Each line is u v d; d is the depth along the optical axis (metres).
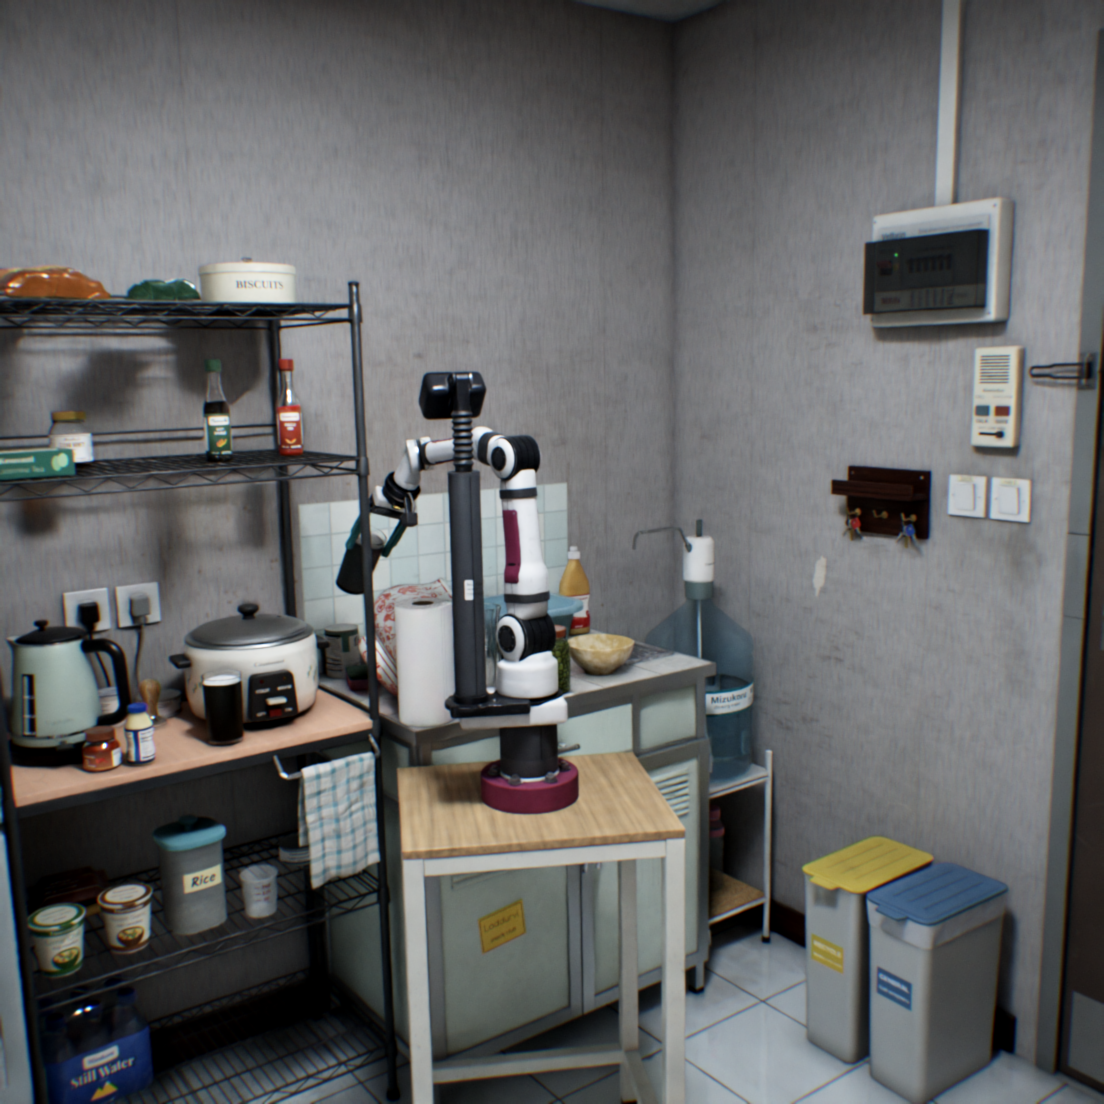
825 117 2.562
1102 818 2.229
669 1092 1.897
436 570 2.709
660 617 3.158
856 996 2.389
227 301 2.070
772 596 2.871
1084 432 2.153
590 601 3.002
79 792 1.882
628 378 2.979
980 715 2.422
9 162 2.063
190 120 2.240
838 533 2.675
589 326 2.882
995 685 2.384
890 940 2.276
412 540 2.660
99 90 2.136
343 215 2.454
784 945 2.925
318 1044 2.537
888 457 2.534
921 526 2.469
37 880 2.259
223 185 2.295
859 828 2.731
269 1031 2.591
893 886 2.346
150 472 1.882
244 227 2.331
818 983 2.456
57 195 2.117
